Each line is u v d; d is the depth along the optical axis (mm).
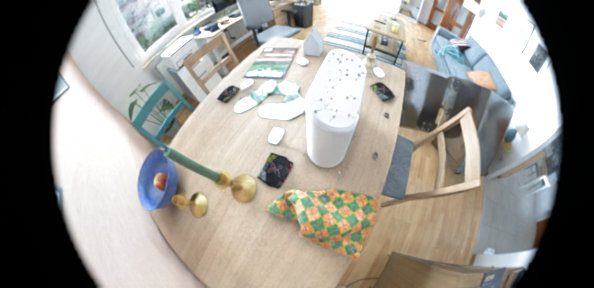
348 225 332
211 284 267
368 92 573
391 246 858
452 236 767
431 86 951
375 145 464
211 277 280
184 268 283
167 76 1308
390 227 933
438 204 946
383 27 1542
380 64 665
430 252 756
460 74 1140
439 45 1679
